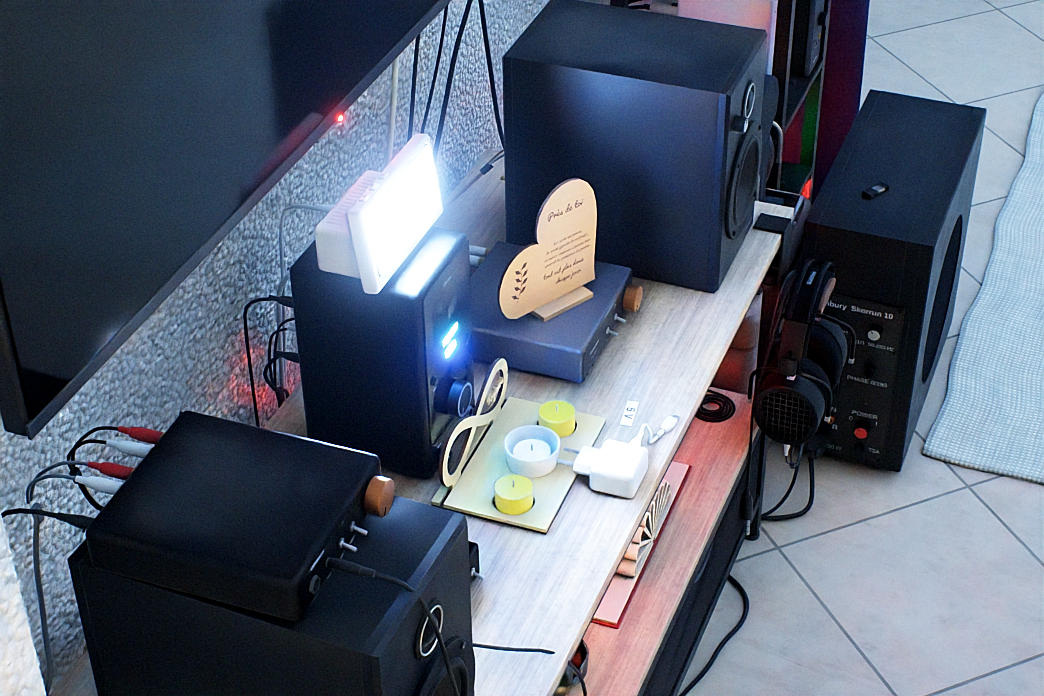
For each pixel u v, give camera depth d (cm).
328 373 171.3
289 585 122.2
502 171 222.0
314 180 188.4
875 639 229.3
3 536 81.8
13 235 118.9
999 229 304.3
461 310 172.2
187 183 139.2
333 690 126.4
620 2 246.6
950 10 372.2
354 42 162.1
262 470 131.4
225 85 141.5
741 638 229.8
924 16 370.2
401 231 163.5
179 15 132.7
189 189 139.7
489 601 162.1
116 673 136.3
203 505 128.4
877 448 252.0
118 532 126.2
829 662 226.2
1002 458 256.4
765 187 237.4
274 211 181.2
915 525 246.4
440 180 222.3
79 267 127.3
